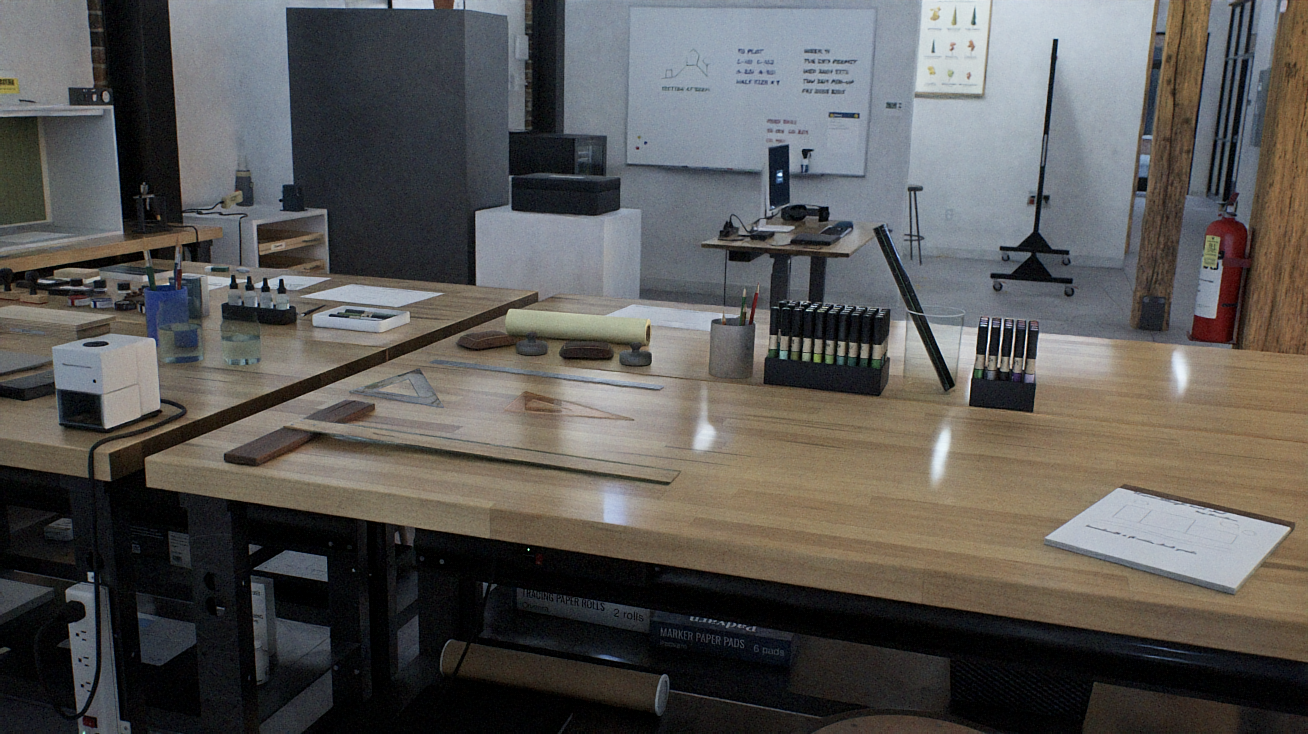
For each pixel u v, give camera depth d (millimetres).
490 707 2204
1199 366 2433
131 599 1809
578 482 1612
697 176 8736
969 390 2179
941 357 2125
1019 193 11024
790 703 2331
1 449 1741
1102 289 9637
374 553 2593
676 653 2471
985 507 1561
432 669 2374
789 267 6079
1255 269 3803
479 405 1981
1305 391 2246
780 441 1828
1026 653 2042
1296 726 2252
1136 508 1548
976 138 11034
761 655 2434
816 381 2149
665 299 8604
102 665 1778
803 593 2144
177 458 1664
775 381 2174
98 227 4490
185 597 2743
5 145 4309
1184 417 2036
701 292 8908
